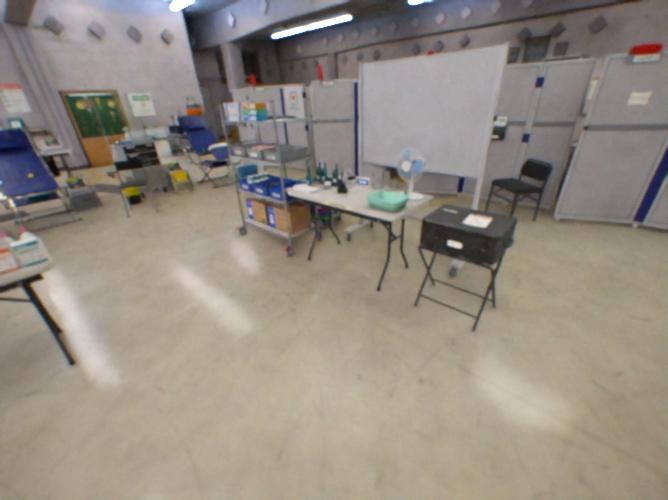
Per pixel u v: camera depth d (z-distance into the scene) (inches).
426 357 74.97
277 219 128.97
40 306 73.62
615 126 123.31
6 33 264.71
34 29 277.52
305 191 106.26
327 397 66.23
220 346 81.36
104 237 152.42
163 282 111.69
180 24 360.40
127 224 167.62
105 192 231.72
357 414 62.41
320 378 70.76
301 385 69.27
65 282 114.72
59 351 82.28
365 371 71.99
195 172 283.35
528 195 140.97
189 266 121.72
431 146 104.17
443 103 96.23
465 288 100.19
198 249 135.37
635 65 113.49
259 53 600.63
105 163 333.34
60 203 210.34
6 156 171.33
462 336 80.81
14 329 91.37
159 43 350.53
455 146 98.78
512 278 104.23
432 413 61.91
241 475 53.21
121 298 103.60
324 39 533.94
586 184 136.01
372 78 109.28
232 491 51.09
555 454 54.05
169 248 137.60
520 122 150.34
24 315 97.38
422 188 190.29
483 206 168.81
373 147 120.16
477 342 78.67
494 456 54.19
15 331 90.52
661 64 111.08
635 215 134.76
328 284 105.81
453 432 58.30
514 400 63.69
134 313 95.84
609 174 131.46
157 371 74.68
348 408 63.69
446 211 83.18
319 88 209.96
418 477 51.76
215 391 68.82
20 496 51.78
